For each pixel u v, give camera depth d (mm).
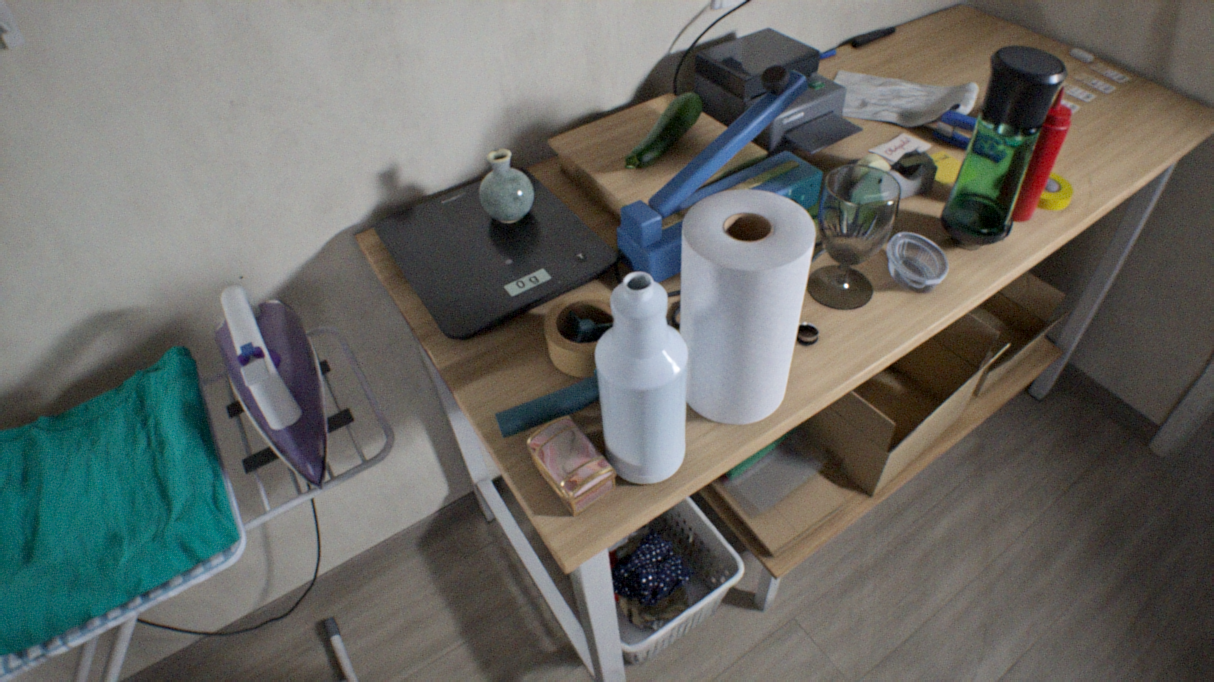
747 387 716
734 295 625
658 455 677
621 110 1223
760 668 1385
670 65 1226
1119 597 1414
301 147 941
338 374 1211
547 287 898
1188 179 1346
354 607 1523
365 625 1493
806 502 1394
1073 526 1547
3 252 784
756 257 612
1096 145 1125
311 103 914
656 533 1483
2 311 821
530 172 1150
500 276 919
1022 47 788
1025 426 1758
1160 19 1258
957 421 1550
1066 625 1386
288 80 879
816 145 1077
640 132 1106
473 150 1101
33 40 682
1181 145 1119
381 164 1026
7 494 724
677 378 612
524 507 714
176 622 1332
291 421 752
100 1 702
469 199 1052
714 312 652
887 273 923
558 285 900
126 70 759
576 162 1054
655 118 1136
